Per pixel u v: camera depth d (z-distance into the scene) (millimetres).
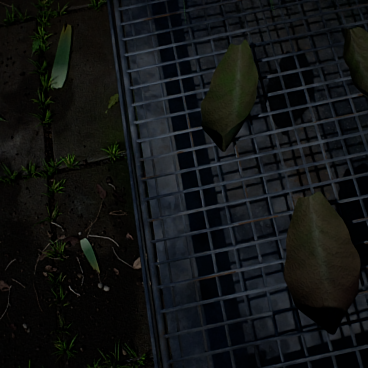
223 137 699
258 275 778
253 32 963
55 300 1601
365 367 733
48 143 1816
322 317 600
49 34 1992
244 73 735
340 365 733
